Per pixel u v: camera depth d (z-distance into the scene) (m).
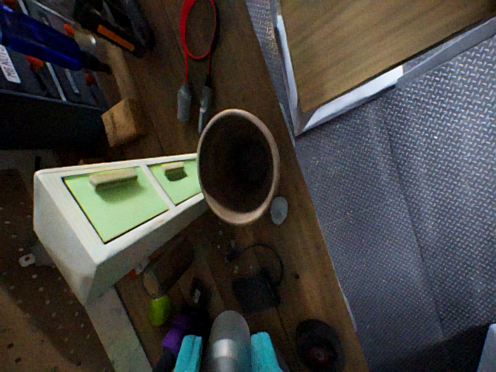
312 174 1.046
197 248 0.354
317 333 0.261
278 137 0.237
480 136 0.735
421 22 0.188
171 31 0.266
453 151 0.778
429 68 0.537
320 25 0.224
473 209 0.796
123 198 0.141
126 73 0.323
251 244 0.297
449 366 0.985
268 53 0.992
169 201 0.176
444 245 0.869
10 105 0.244
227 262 0.321
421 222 0.885
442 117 0.768
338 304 0.258
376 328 1.104
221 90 0.255
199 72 0.262
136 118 0.313
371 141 0.892
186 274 0.389
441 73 0.739
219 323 0.093
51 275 0.308
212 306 0.378
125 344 0.392
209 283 0.364
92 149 0.426
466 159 0.768
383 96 0.832
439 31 0.185
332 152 0.976
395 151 0.862
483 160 0.748
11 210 0.289
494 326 0.843
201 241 0.345
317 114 0.837
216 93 0.259
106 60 0.336
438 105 0.764
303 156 1.043
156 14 0.269
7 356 0.246
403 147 0.846
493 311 0.850
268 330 0.327
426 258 0.911
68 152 0.386
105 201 0.128
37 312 0.282
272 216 0.223
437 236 0.872
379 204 0.941
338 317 0.262
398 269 0.977
